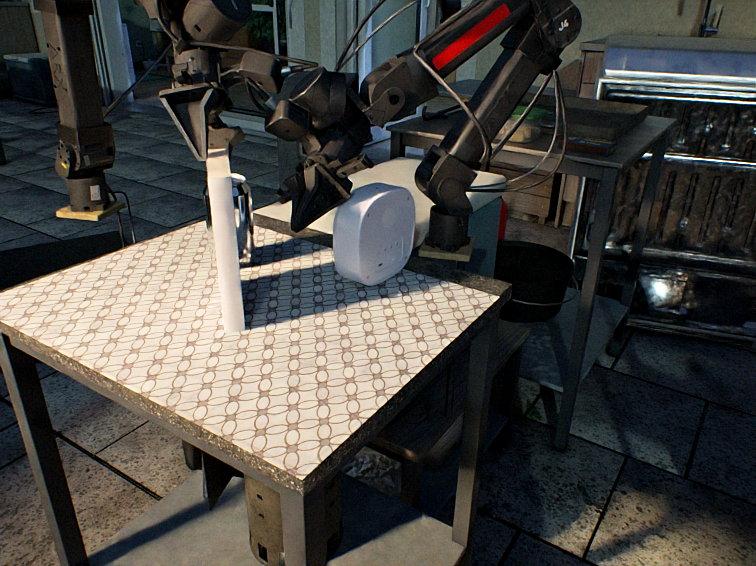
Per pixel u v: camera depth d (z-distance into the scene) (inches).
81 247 108.10
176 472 61.11
